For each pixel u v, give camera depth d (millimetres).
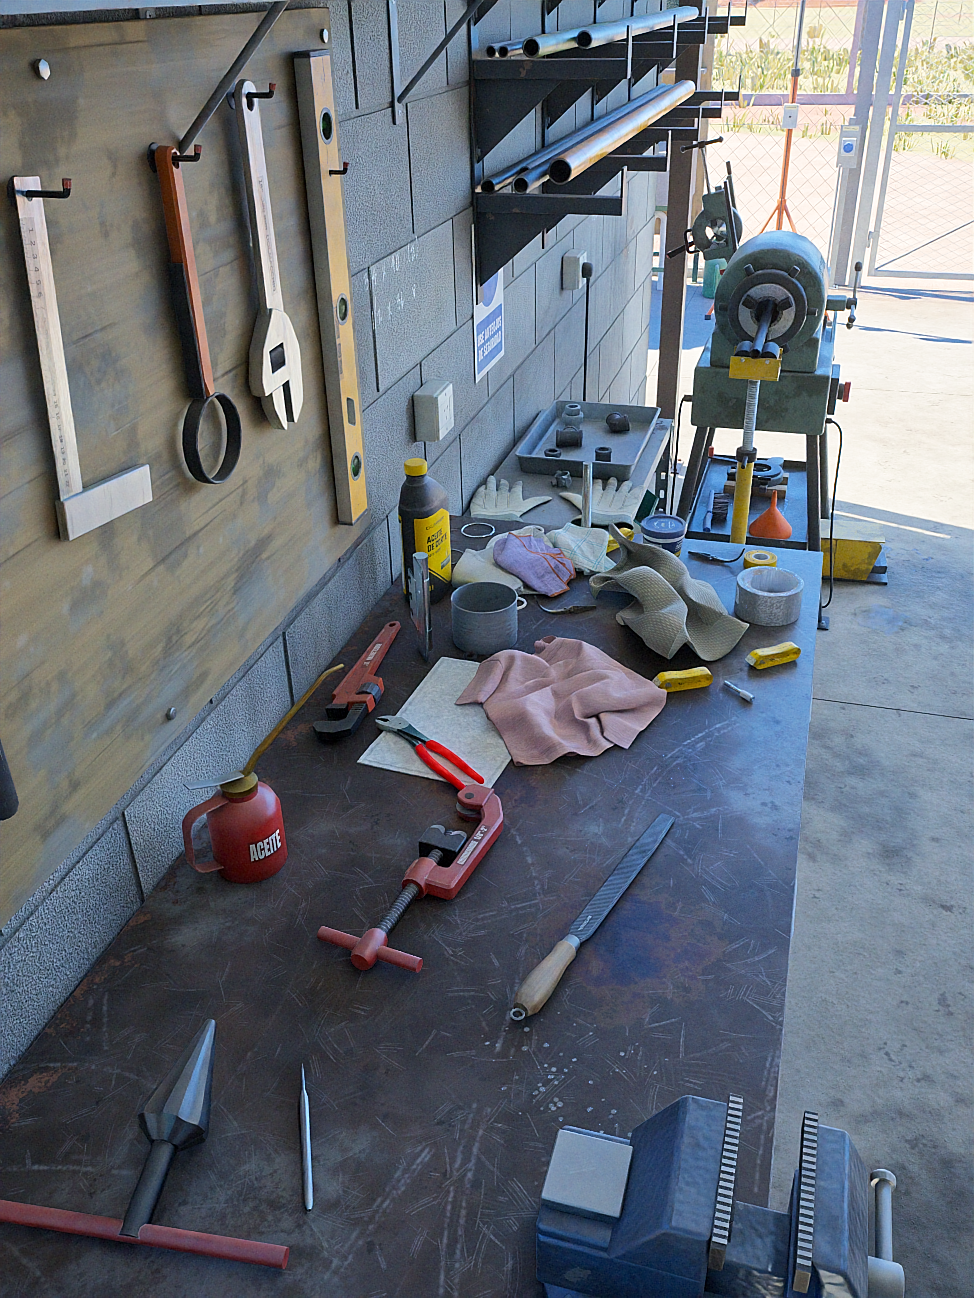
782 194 6373
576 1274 842
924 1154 1947
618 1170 848
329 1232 924
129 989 1152
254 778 1260
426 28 1758
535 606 1837
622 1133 997
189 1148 993
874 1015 2207
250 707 1469
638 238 3879
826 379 3128
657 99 3087
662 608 1749
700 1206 778
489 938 1203
